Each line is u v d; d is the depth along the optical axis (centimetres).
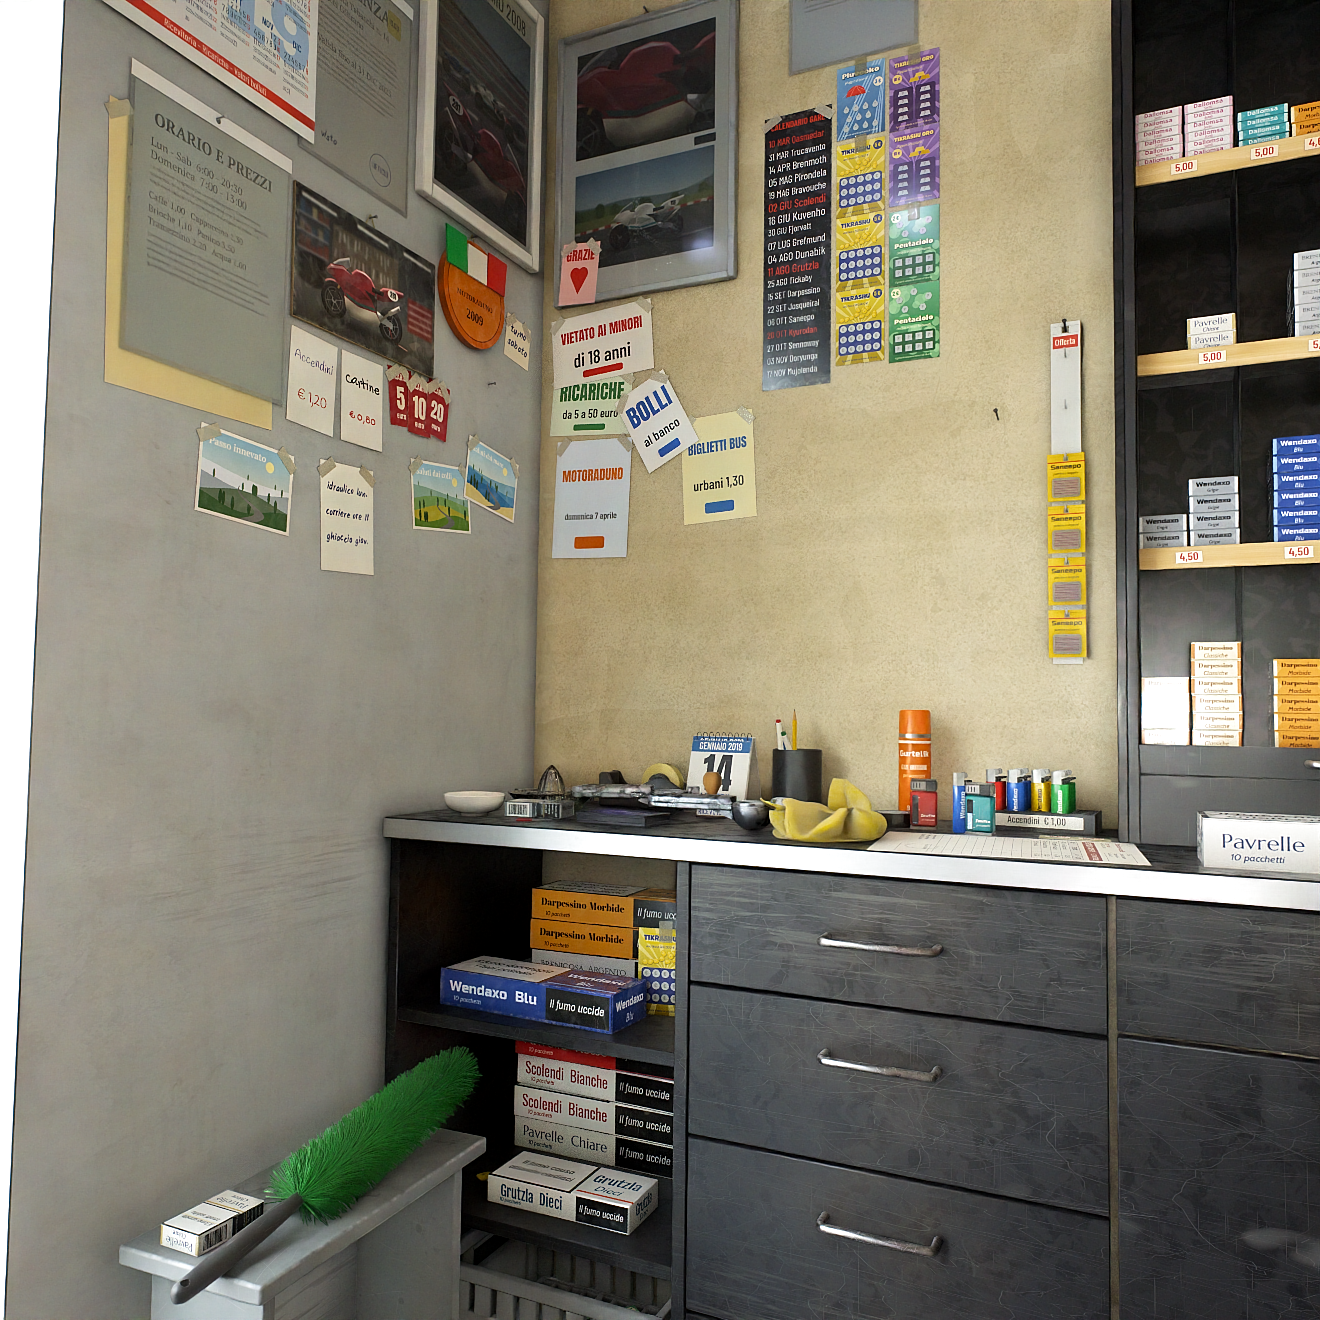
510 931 176.9
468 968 152.7
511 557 183.5
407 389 158.3
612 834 135.1
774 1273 124.7
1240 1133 105.2
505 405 182.2
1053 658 152.6
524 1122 166.3
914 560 162.2
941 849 122.3
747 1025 127.8
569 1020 142.3
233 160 128.4
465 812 152.5
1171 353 135.7
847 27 171.3
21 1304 103.6
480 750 174.5
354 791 147.1
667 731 178.5
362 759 148.6
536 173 189.0
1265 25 143.6
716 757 165.1
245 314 129.9
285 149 136.6
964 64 163.1
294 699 137.1
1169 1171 107.7
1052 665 152.9
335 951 143.4
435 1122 133.0
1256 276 142.4
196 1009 122.7
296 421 137.7
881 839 131.5
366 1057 148.8
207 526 124.8
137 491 116.3
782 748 160.7
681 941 132.0
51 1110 106.5
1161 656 144.9
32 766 105.1
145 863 116.7
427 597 162.2
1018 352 157.3
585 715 185.5
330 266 143.1
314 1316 139.2
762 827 139.1
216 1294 106.4
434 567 163.9
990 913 116.5
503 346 181.9
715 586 176.2
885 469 164.9
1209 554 132.6
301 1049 137.6
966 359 160.5
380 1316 137.5
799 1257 123.5
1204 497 134.1
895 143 166.9
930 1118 118.0
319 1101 140.4
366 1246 139.0
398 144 156.8
